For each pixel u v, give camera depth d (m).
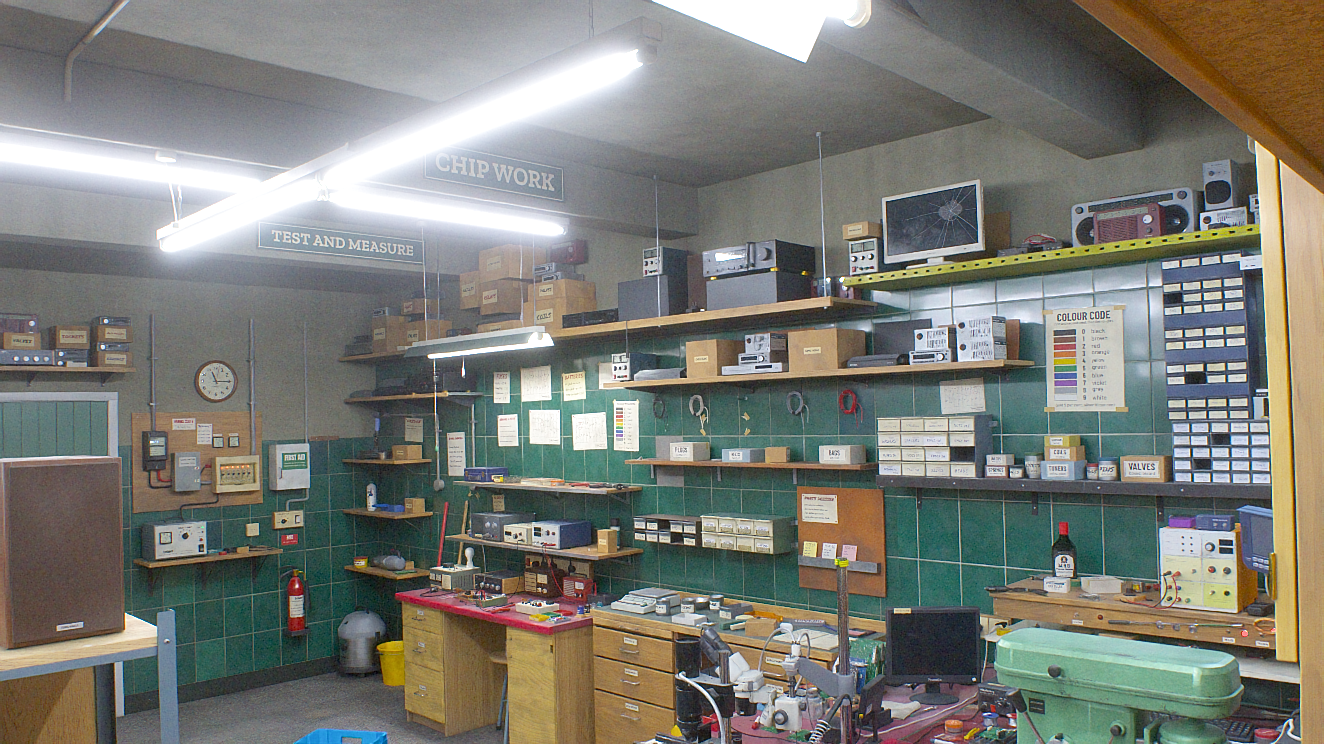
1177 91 3.474
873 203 4.388
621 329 5.013
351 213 5.528
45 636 1.571
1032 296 3.861
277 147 3.515
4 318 5.651
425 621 5.770
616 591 5.574
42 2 2.612
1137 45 0.389
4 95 2.887
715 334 5.054
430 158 3.967
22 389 5.783
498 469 6.165
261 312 6.882
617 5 2.803
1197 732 1.541
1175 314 3.331
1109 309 3.644
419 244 6.148
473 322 6.586
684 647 2.664
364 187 3.854
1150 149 3.543
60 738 1.870
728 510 4.985
